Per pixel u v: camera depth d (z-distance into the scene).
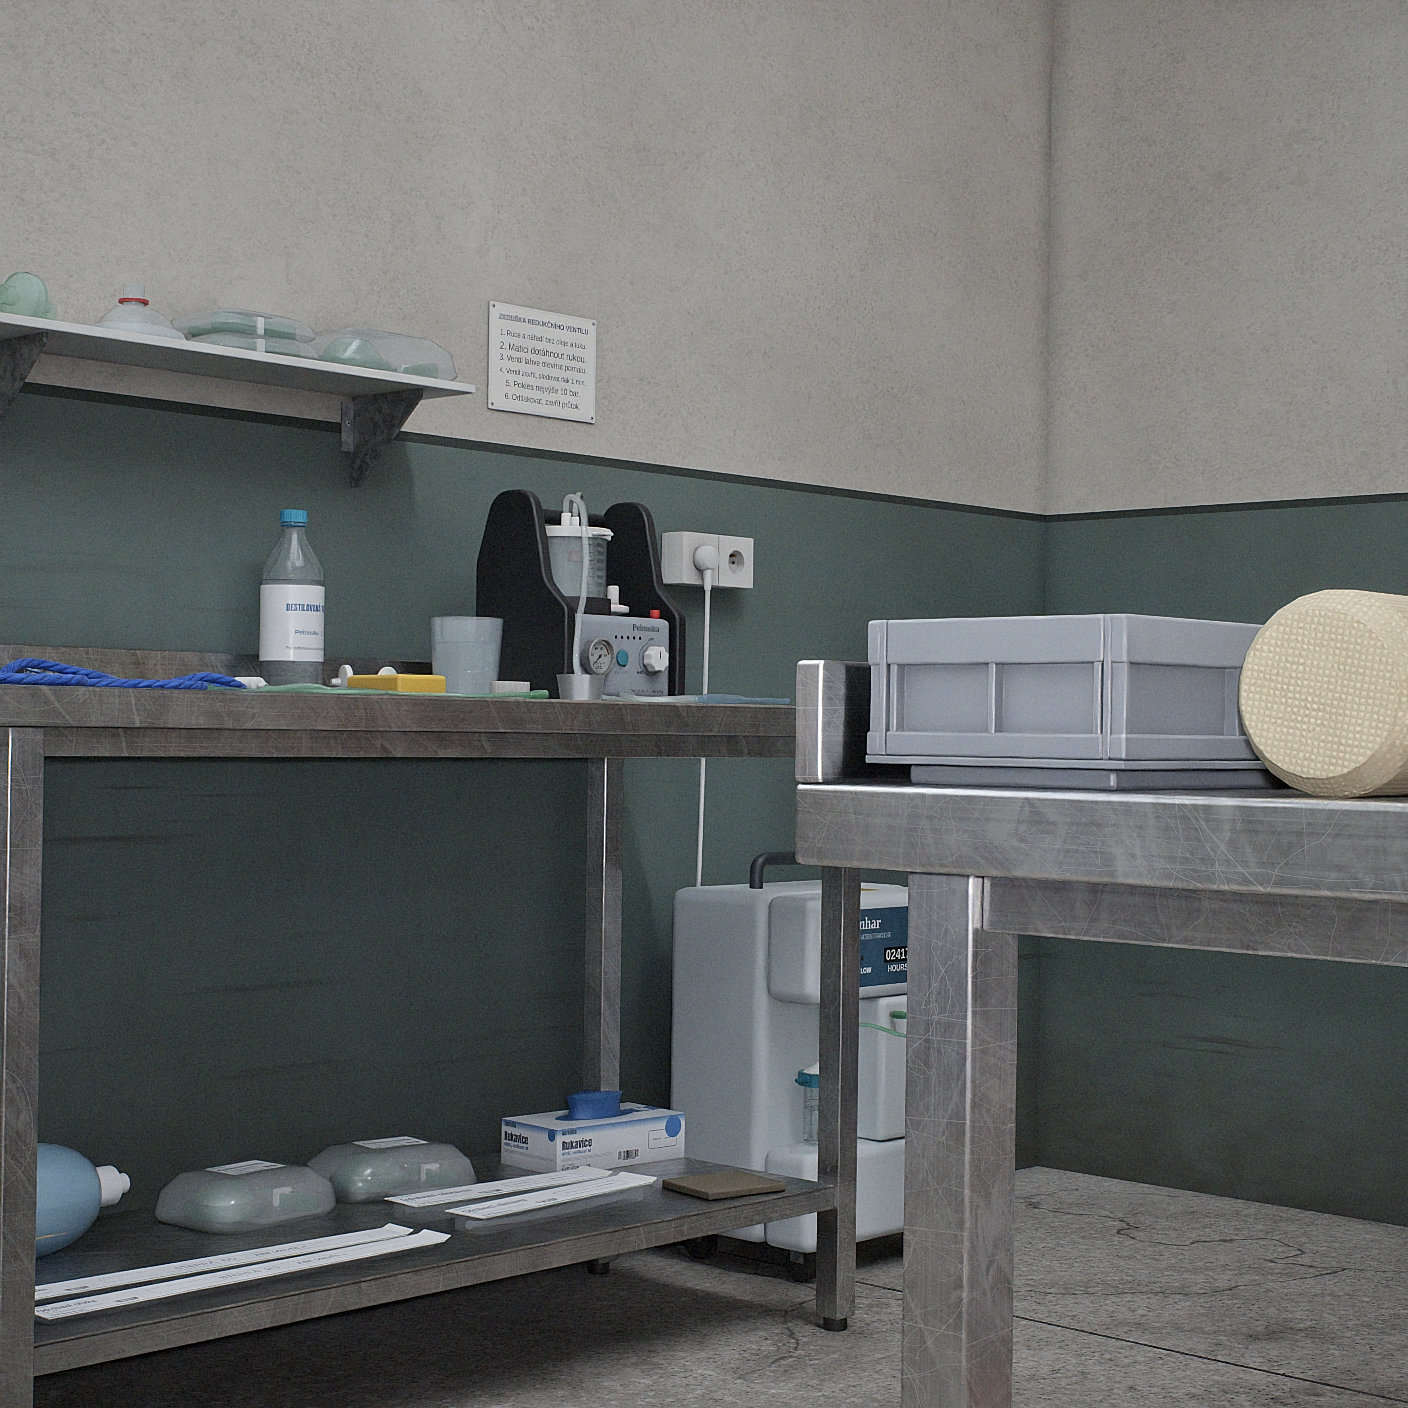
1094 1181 4.426
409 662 3.405
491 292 3.552
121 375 3.089
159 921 3.135
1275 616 1.031
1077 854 1.054
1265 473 4.262
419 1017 3.458
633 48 3.766
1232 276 4.315
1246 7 4.304
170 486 3.144
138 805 3.111
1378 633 0.992
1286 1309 3.453
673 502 3.837
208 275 3.186
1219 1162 4.304
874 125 4.203
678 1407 2.908
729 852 3.938
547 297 3.634
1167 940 1.077
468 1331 3.259
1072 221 4.556
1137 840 1.033
